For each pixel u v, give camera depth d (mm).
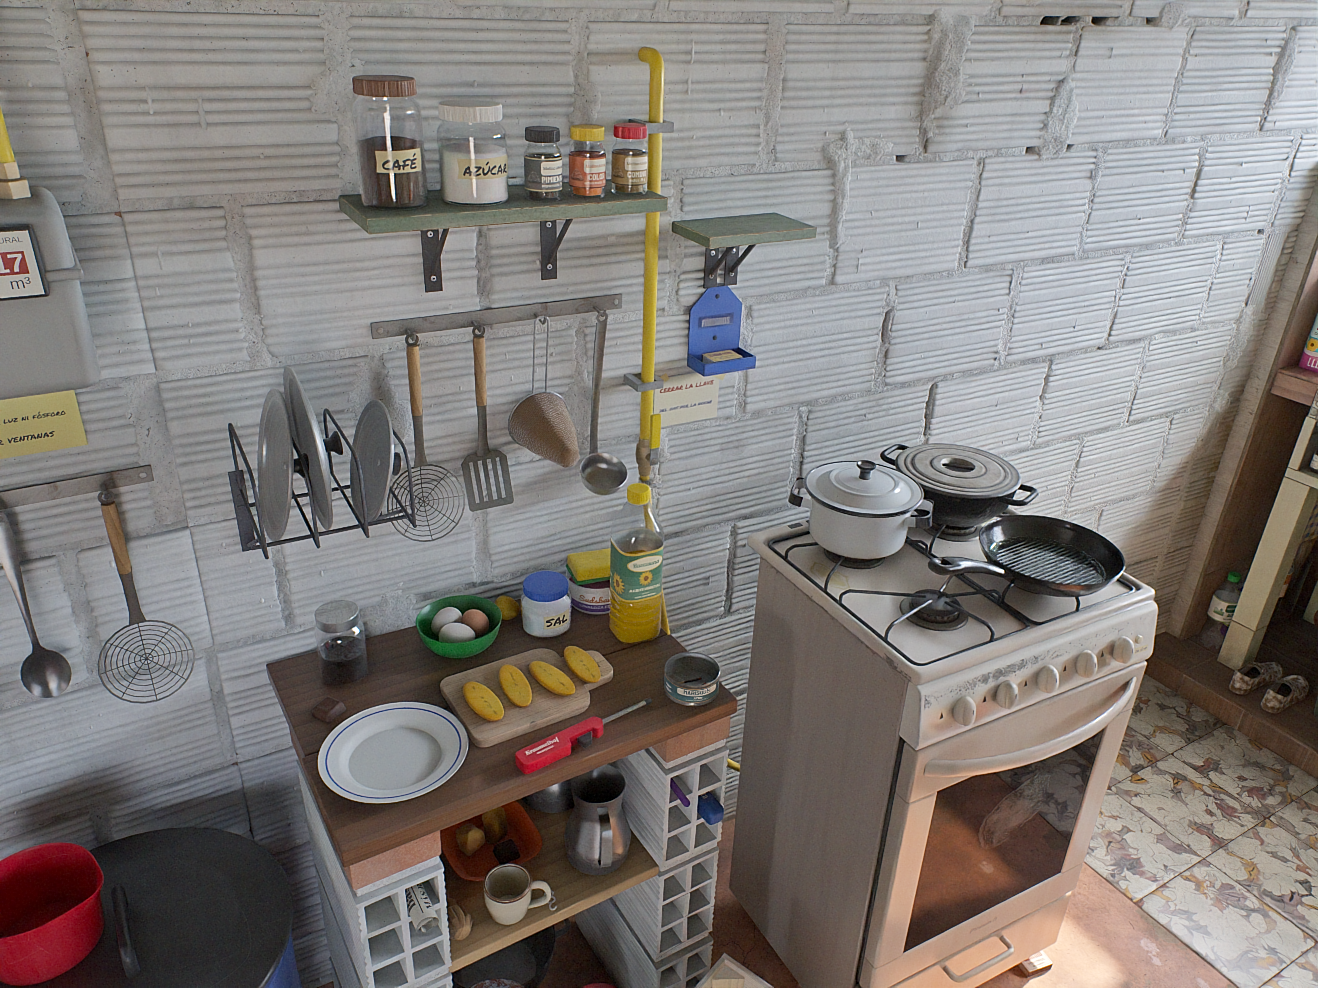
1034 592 1576
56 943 1265
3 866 1331
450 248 1435
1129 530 2643
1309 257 2420
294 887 1792
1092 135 1958
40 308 1081
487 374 1547
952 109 1766
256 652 1558
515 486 1661
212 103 1218
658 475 1799
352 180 1333
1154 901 2180
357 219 1255
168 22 1165
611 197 1382
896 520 1618
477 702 1464
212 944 1339
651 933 1718
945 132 1780
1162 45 1945
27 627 1319
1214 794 2476
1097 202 2048
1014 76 1804
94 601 1398
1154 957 2056
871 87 1668
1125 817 2395
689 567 1928
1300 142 2286
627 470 1760
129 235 1237
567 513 1733
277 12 1214
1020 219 1964
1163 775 2527
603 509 1770
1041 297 2087
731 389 1792
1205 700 2750
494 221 1291
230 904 1395
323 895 1619
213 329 1326
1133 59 1923
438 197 1338
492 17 1336
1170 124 2053
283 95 1252
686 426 1784
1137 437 2474
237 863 1462
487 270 1483
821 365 1871
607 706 1504
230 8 1190
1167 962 2047
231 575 1487
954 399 2091
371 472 1392
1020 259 2009
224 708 1580
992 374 2115
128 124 1188
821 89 1622
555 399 1590
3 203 1052
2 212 1035
